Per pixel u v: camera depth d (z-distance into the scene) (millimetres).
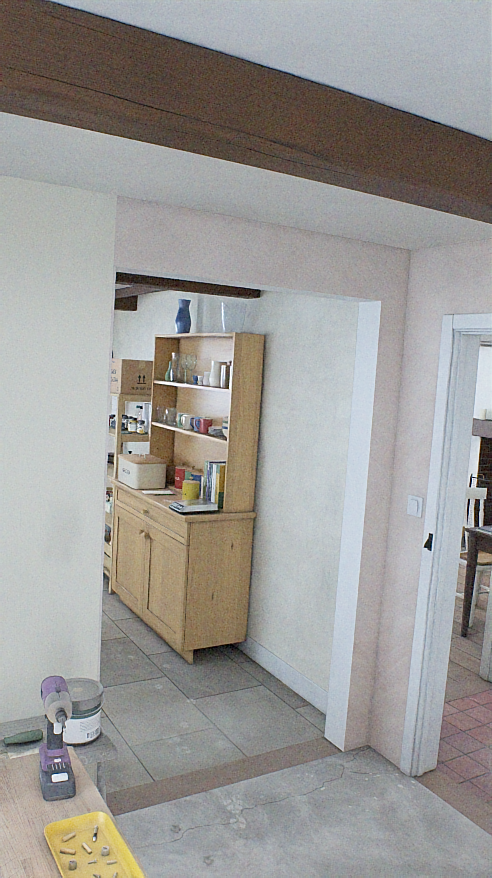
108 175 2093
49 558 2376
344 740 3182
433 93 1324
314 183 2048
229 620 4143
